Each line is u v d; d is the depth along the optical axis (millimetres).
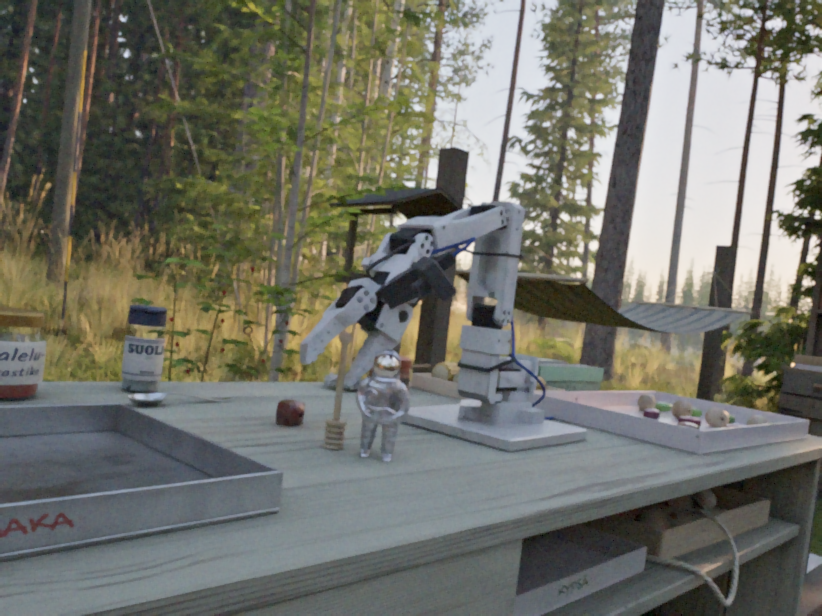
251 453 602
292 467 572
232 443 630
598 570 757
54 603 298
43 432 564
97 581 324
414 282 655
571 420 995
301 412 740
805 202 7674
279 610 371
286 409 732
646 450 844
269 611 366
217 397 862
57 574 326
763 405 7500
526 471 657
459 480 594
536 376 843
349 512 473
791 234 7519
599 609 714
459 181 3032
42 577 321
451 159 3007
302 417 743
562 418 1006
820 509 4099
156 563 353
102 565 342
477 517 495
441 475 604
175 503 397
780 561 1157
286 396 934
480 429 775
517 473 645
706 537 965
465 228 745
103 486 451
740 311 4594
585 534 895
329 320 651
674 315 4696
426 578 451
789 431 1061
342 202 2544
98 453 528
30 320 699
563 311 3786
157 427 560
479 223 758
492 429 784
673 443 881
